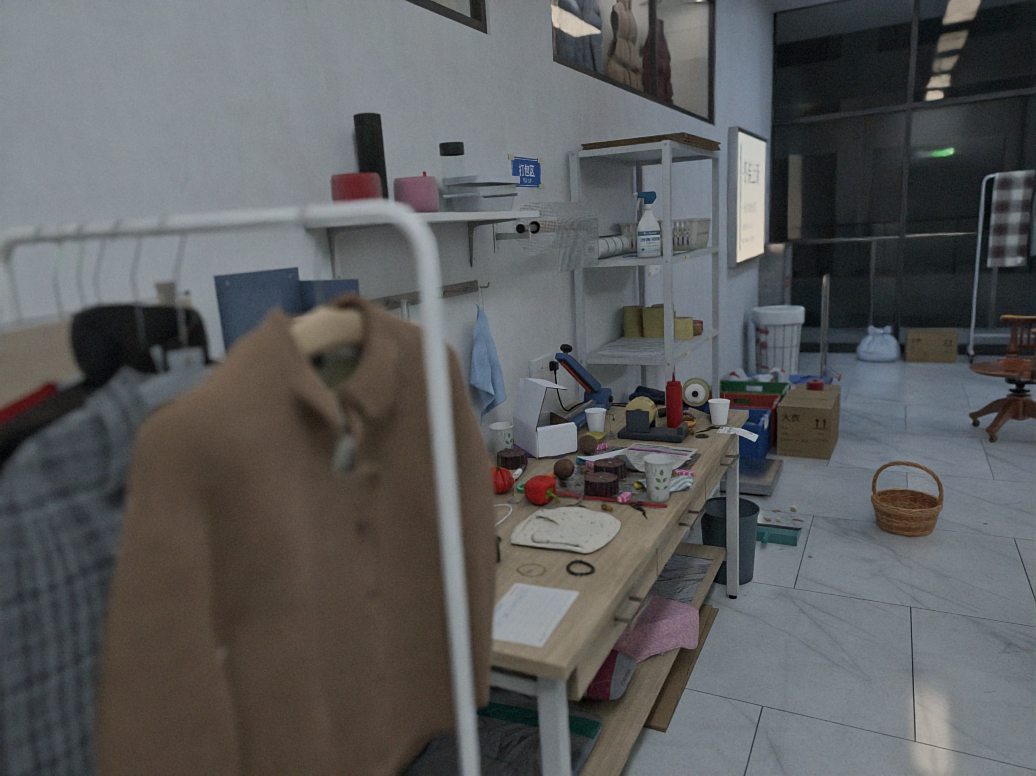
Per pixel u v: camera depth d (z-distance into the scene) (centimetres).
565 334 307.8
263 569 69.6
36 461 75.3
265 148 158.5
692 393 271.5
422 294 74.0
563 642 134.3
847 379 655.1
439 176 218.4
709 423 268.3
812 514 372.9
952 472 419.0
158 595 62.9
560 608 146.1
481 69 237.5
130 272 132.0
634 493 204.3
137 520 62.0
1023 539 334.2
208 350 99.7
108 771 61.6
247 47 153.3
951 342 688.9
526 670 131.0
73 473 78.5
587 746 187.8
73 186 122.6
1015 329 481.9
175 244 139.8
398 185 186.3
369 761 88.1
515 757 185.4
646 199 298.2
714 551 292.7
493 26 243.3
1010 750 209.3
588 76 317.8
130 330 94.9
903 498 361.2
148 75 133.8
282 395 72.2
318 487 78.9
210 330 147.6
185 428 64.0
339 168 179.4
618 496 203.1
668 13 535.3
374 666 87.5
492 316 250.9
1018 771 201.8
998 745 211.3
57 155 120.2
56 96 119.9
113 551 82.2
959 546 330.3
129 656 61.9
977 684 237.4
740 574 305.2
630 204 375.1
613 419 258.9
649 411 252.0
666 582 270.1
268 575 70.0
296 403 74.3
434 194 188.1
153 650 62.9
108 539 81.7
